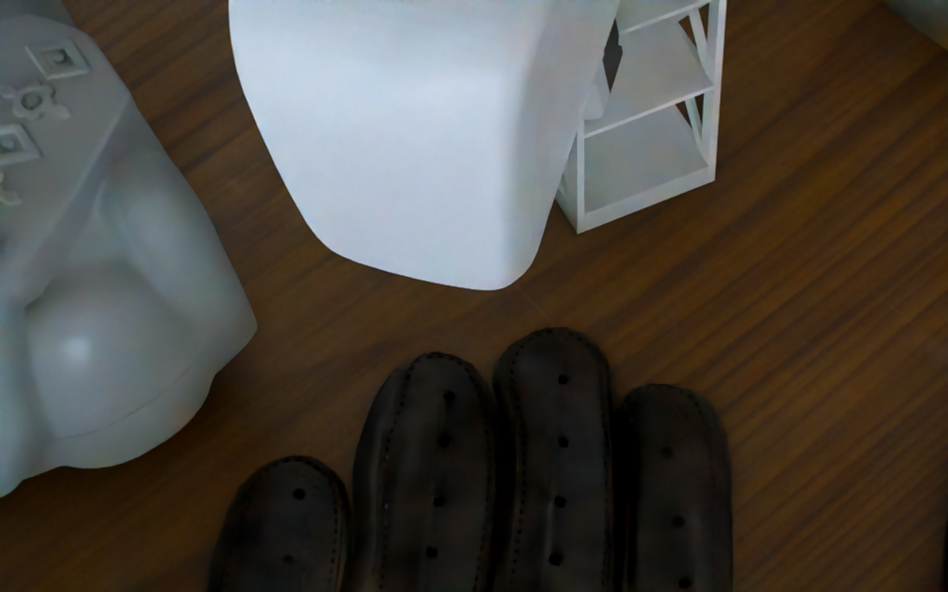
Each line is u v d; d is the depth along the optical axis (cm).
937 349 53.9
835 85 58.4
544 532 50.4
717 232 56.0
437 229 41.7
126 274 48.2
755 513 51.6
